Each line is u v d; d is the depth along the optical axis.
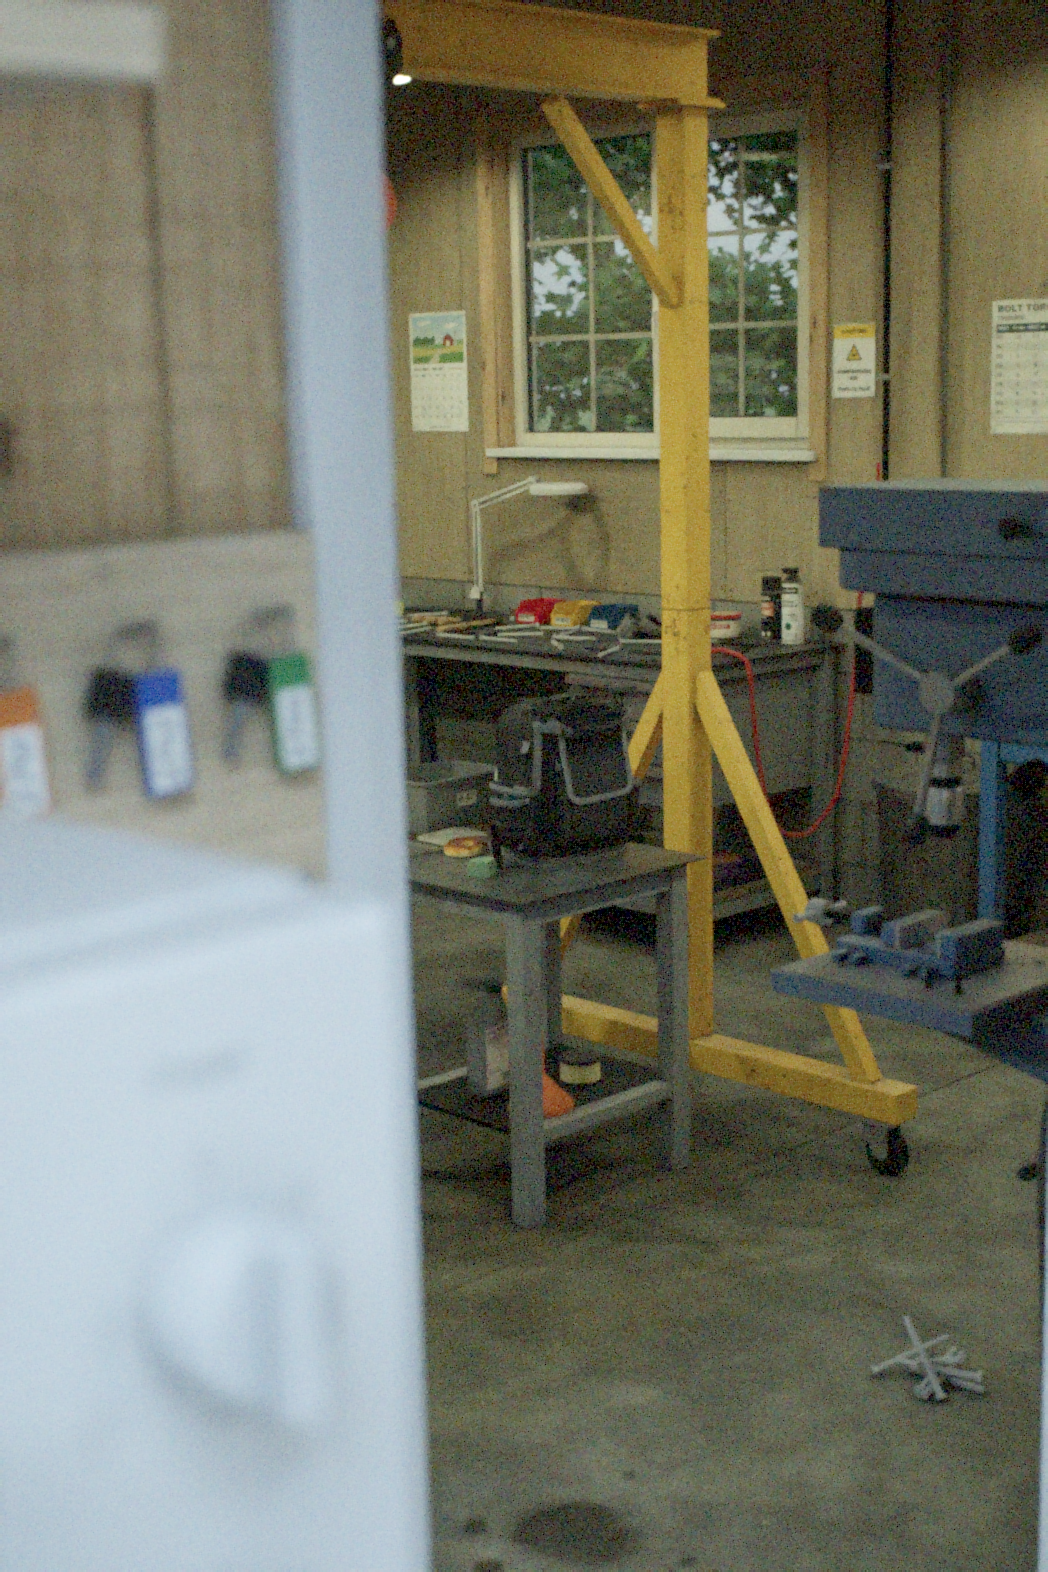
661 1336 3.941
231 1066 0.453
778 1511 3.327
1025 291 6.037
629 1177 4.726
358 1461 0.491
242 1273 0.433
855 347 6.475
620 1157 4.848
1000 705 2.453
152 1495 0.451
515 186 7.498
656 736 5.022
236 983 0.451
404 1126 1.016
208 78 0.888
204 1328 0.428
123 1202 0.437
